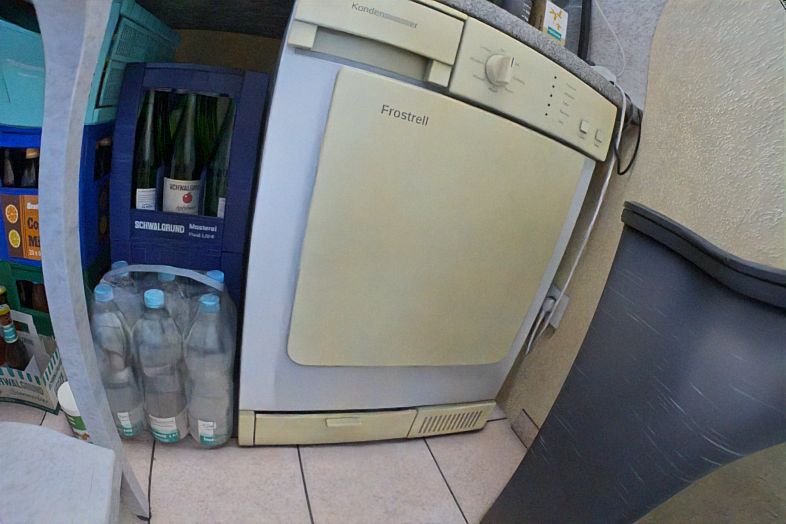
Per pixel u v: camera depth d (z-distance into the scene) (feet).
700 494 1.144
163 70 1.574
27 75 1.085
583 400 1.327
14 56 1.043
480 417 2.628
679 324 0.904
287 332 1.830
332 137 1.371
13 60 1.047
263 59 2.799
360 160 1.444
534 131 1.710
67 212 0.722
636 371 1.082
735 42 1.175
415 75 1.444
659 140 1.694
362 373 2.103
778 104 1.054
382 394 2.235
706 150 1.304
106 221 2.094
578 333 2.372
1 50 1.025
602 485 1.096
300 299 1.653
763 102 1.086
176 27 2.332
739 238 1.144
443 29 1.298
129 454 1.718
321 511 1.822
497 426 2.838
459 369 2.338
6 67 1.051
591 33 2.114
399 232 1.642
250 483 1.875
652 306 1.043
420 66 1.430
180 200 1.958
